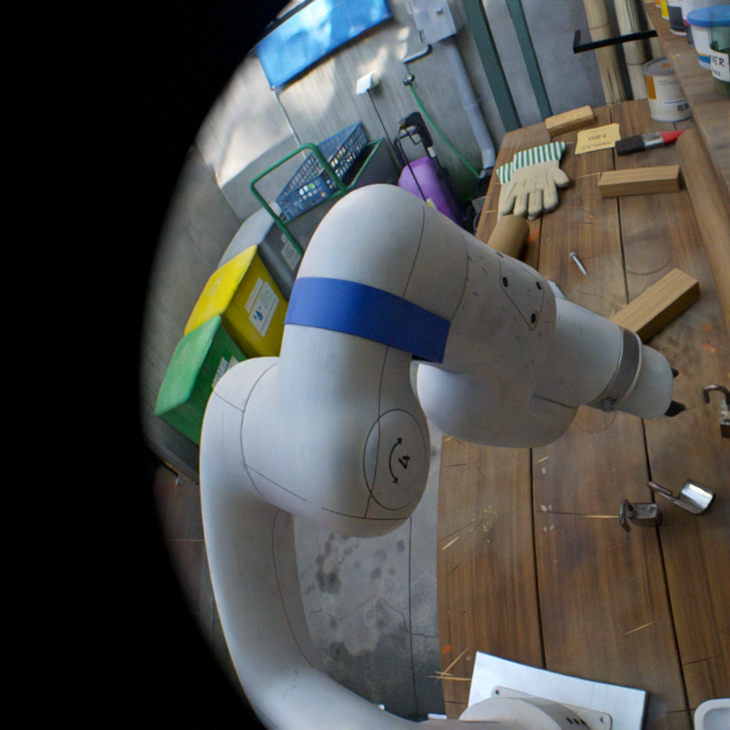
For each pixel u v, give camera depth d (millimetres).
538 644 460
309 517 163
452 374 284
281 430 153
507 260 285
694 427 588
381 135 1823
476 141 2019
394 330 182
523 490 564
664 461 568
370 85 1554
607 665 444
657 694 423
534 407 363
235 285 1413
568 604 484
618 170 913
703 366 634
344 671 1125
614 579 496
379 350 177
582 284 741
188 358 1165
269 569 201
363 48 1422
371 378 173
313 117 1586
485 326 255
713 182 745
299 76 1374
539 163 931
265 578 196
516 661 450
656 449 577
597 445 588
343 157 1600
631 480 558
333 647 1172
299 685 183
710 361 637
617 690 416
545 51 1734
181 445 1294
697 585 485
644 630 463
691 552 506
